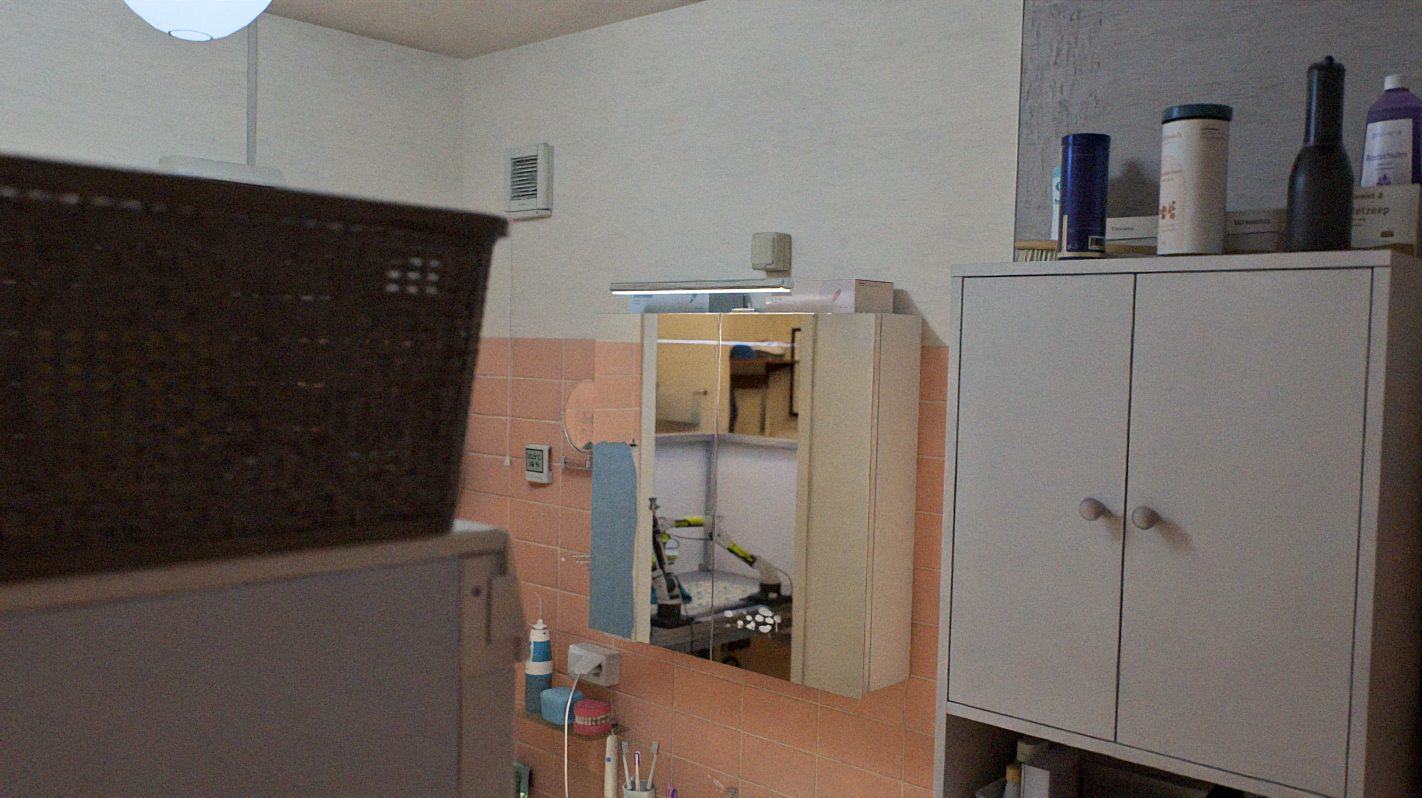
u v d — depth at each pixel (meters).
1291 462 1.423
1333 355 1.390
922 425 2.208
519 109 3.016
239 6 1.606
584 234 2.854
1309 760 1.414
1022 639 1.666
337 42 2.903
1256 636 1.453
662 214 2.674
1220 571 1.481
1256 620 1.452
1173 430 1.518
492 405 3.095
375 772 0.903
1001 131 2.098
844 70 2.327
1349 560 1.381
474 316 0.925
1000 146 2.100
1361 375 1.370
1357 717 1.377
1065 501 1.619
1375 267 1.358
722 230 2.551
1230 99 1.800
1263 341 1.442
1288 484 1.425
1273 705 1.440
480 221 0.902
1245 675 1.462
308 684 0.858
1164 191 1.539
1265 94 1.766
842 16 2.329
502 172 3.067
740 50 2.509
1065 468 1.619
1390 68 1.654
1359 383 1.371
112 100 2.530
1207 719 1.494
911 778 2.234
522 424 3.012
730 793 2.443
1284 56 1.747
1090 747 1.599
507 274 3.058
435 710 0.940
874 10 2.277
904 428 2.178
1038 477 1.646
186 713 0.794
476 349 0.939
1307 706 1.414
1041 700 1.648
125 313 0.733
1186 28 1.843
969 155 2.142
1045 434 1.638
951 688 1.745
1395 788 1.484
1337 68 1.406
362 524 0.874
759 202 2.480
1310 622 1.411
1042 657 1.646
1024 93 2.032
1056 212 1.876
